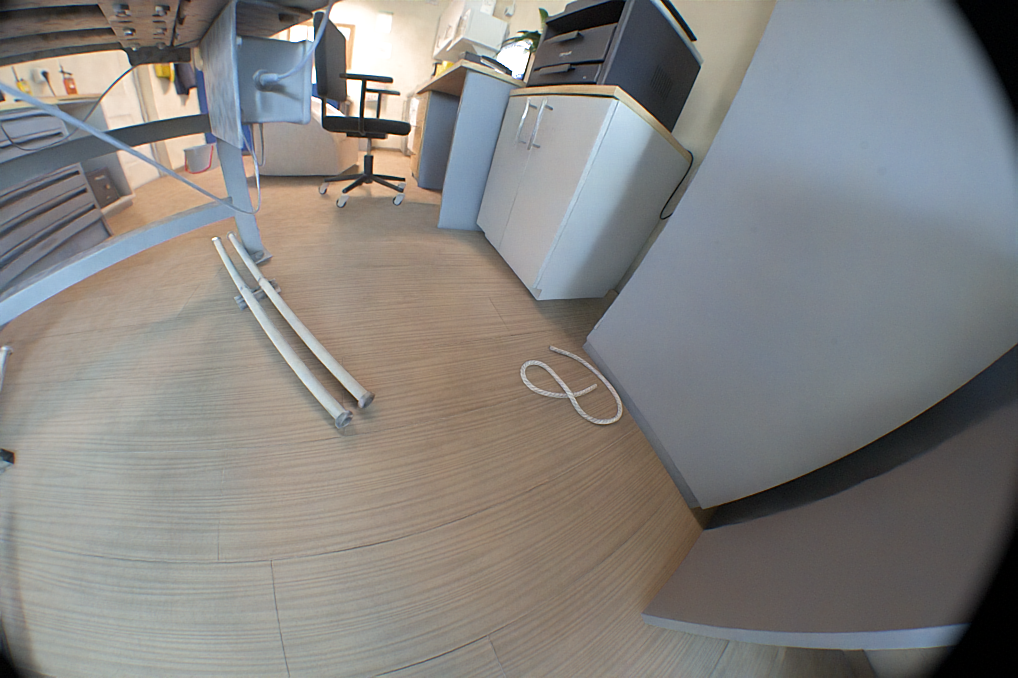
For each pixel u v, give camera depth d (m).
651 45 0.324
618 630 0.200
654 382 0.479
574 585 0.262
